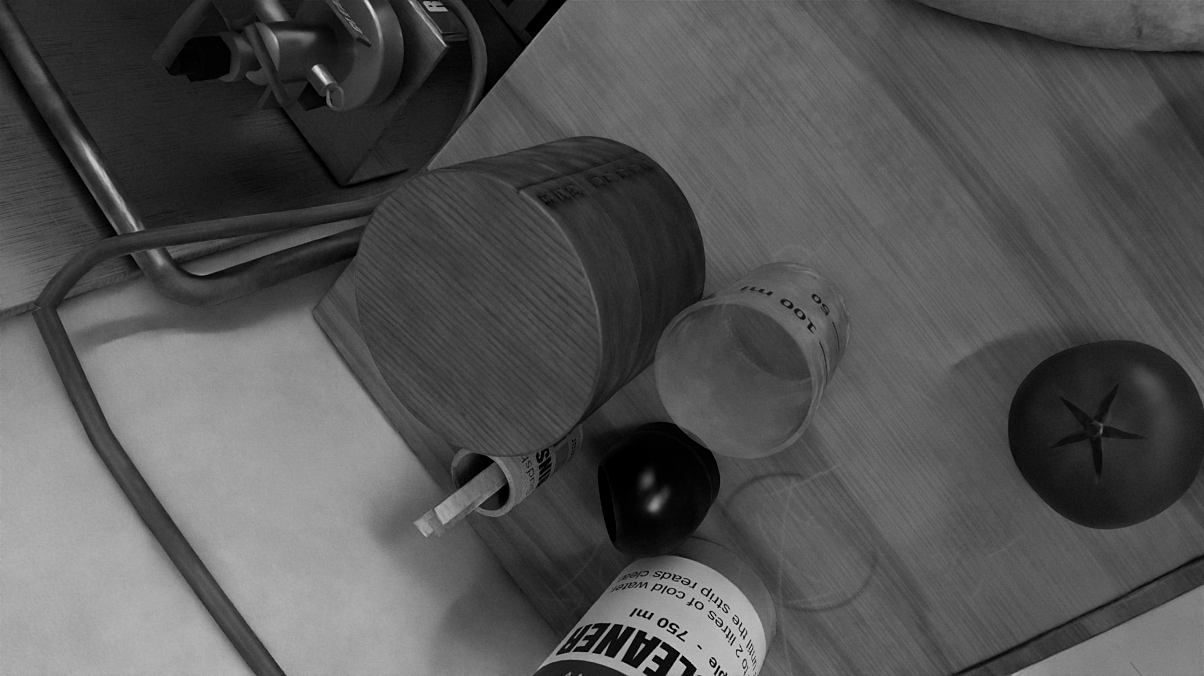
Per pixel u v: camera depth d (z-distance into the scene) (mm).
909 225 315
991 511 333
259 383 445
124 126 462
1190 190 265
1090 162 278
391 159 597
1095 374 258
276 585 389
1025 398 276
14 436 343
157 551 360
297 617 387
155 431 390
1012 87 283
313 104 482
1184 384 250
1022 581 336
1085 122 275
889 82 302
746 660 360
